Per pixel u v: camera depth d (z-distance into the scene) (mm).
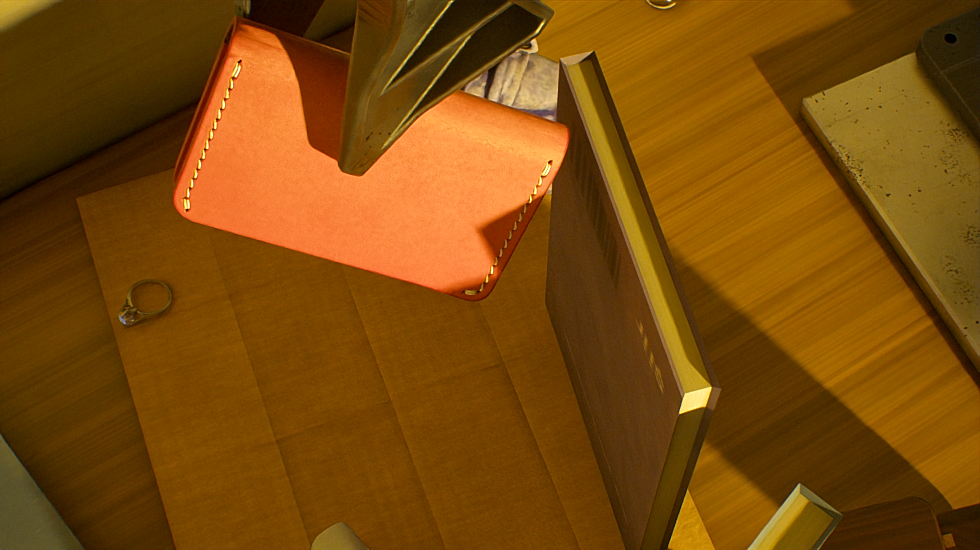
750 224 706
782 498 645
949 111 720
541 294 684
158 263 691
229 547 630
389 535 633
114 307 680
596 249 532
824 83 742
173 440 651
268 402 660
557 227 600
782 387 668
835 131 715
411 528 634
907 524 555
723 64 747
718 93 739
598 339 572
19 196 711
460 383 664
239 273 688
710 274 694
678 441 498
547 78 655
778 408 664
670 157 722
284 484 643
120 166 719
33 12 631
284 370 667
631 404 539
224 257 692
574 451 650
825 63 748
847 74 745
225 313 679
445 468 646
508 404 660
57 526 622
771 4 764
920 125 717
